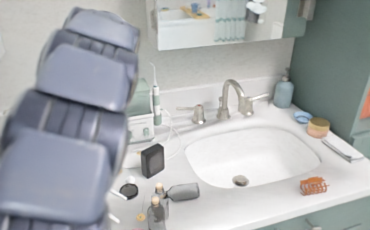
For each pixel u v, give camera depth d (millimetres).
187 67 1106
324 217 868
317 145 997
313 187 783
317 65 1099
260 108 1211
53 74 175
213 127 1087
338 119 1043
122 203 774
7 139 152
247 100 1140
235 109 1202
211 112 1180
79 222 149
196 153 1095
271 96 1273
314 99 1142
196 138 1059
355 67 944
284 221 811
